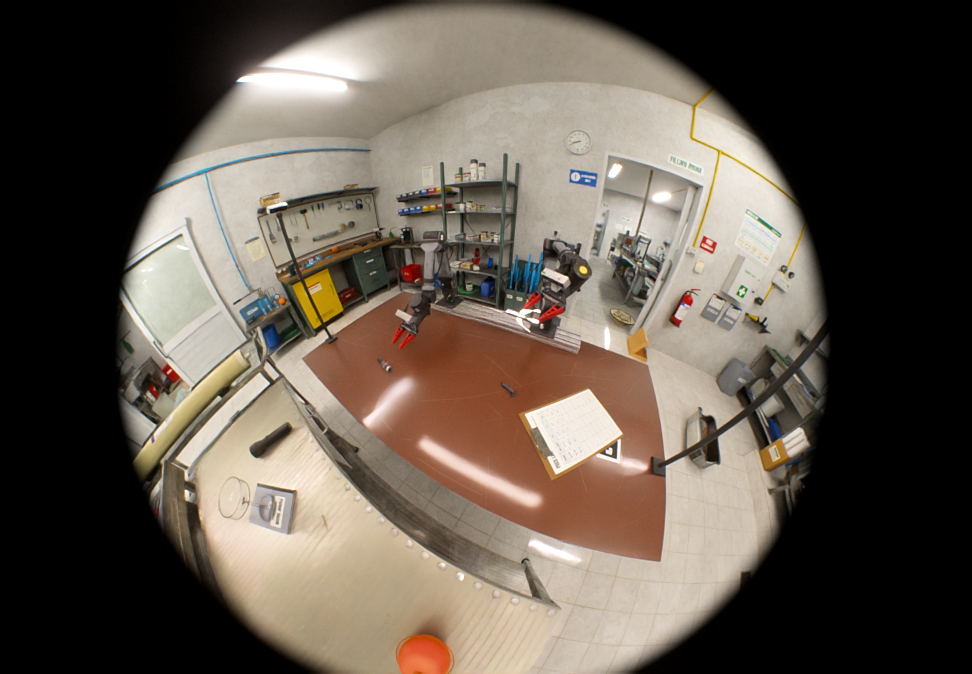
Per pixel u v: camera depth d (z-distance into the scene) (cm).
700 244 92.1
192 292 69.3
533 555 63.2
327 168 155.0
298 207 152.4
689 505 57.5
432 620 13.6
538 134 112.4
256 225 115.4
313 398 136.8
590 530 29.2
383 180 221.6
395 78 59.0
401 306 111.5
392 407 58.3
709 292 108.3
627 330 218.7
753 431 69.4
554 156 122.7
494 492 39.5
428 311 76.5
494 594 18.1
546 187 149.5
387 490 74.2
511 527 76.3
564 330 84.7
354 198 218.3
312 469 34.3
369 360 75.2
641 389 60.7
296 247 177.6
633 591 32.7
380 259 265.3
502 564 50.1
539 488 39.5
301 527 22.7
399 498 71.9
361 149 173.0
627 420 51.4
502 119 112.7
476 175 145.6
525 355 77.3
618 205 457.2
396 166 197.3
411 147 169.2
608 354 77.4
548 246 67.6
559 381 66.4
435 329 91.7
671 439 99.3
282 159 96.5
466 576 21.2
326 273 195.7
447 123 132.9
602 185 119.8
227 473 24.0
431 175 191.4
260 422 40.8
